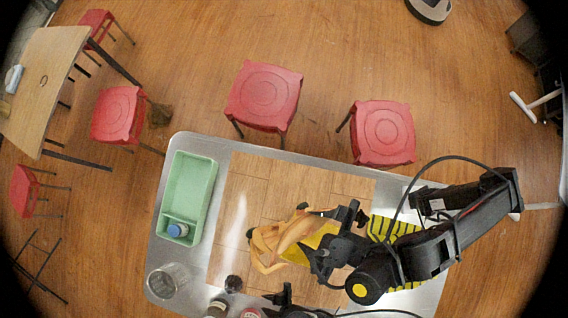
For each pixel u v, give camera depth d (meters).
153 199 1.517
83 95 1.669
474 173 1.526
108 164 1.561
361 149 1.088
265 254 0.751
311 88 1.642
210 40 1.723
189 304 0.718
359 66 1.673
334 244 0.357
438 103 1.625
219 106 1.625
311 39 1.714
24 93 0.884
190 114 1.618
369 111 1.121
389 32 1.734
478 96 1.641
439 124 1.595
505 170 0.352
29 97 0.876
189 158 0.804
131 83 1.672
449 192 0.529
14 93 0.877
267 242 0.536
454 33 1.755
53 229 1.462
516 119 1.607
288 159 0.805
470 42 1.743
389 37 1.725
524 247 1.388
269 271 0.413
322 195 0.783
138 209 1.505
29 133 0.837
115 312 1.354
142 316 1.359
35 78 0.897
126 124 1.123
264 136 1.586
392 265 0.328
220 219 0.771
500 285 1.340
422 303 0.704
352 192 0.783
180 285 0.646
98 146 1.586
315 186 0.788
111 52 1.736
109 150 1.579
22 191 1.056
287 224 0.531
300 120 1.603
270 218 0.771
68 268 1.405
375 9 1.778
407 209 0.755
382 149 1.090
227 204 0.780
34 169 1.280
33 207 1.122
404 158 1.080
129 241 1.463
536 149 1.552
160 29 1.759
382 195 0.781
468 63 1.698
